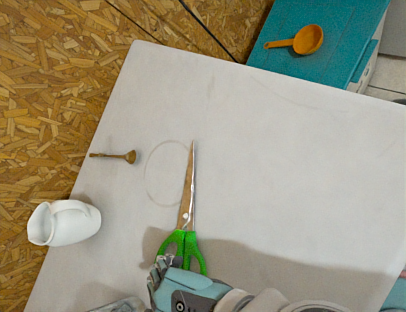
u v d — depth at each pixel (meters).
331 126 0.279
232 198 0.330
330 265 0.258
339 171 0.267
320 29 0.659
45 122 0.520
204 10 0.719
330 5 0.699
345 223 0.257
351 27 0.660
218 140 0.356
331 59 0.674
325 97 0.287
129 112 0.473
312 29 0.690
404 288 0.741
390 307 0.751
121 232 0.433
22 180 0.531
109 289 0.427
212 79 0.379
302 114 0.298
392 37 0.855
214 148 0.358
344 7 0.674
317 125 0.287
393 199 0.238
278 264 0.285
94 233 0.457
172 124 0.409
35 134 0.515
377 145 0.252
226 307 0.172
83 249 0.483
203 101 0.382
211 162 0.356
